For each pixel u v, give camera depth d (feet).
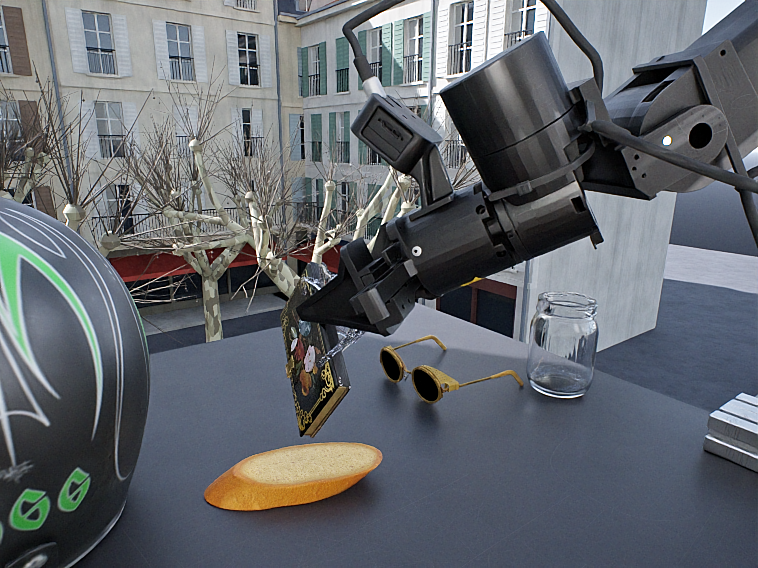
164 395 2.047
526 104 0.850
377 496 1.467
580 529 1.345
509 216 0.949
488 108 0.864
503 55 0.828
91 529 1.203
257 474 1.454
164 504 1.428
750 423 1.612
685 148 0.882
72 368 1.038
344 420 1.870
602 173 1.023
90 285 1.151
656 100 0.876
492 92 0.849
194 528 1.340
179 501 1.440
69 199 22.547
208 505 1.425
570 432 1.801
